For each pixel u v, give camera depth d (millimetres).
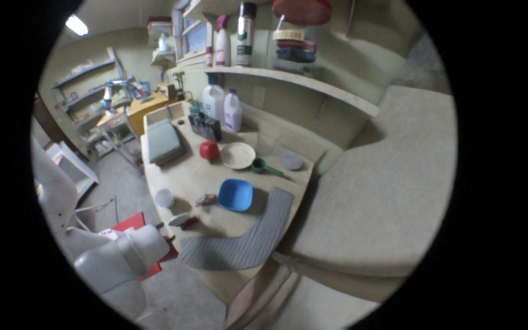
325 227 167
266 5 206
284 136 476
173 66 1060
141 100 1091
